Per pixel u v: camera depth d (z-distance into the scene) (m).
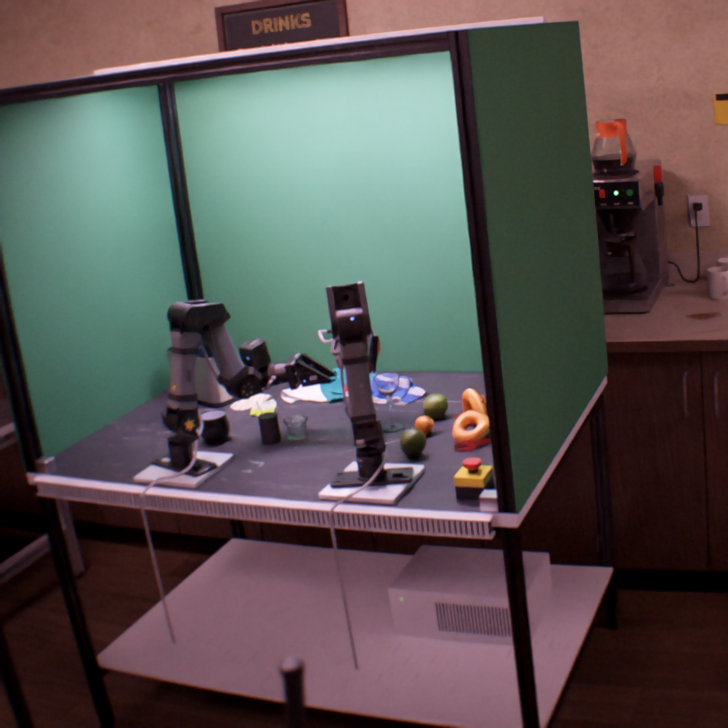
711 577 3.295
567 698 2.789
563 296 2.557
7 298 2.510
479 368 3.125
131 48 4.293
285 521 2.309
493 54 2.112
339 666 2.665
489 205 2.051
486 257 2.063
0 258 2.492
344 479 2.358
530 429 2.255
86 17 4.334
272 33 4.076
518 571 2.197
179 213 3.303
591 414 2.862
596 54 3.722
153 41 4.253
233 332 3.366
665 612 3.186
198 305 2.508
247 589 3.123
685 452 3.154
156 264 3.198
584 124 2.839
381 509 2.245
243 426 2.831
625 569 3.380
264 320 3.320
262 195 3.232
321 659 2.705
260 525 3.689
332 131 3.116
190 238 3.328
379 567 3.216
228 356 2.598
